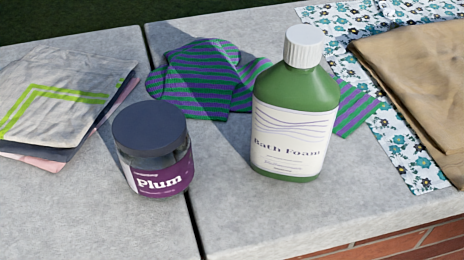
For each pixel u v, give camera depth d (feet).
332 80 1.288
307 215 1.537
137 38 2.197
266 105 1.335
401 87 1.876
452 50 2.075
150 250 1.450
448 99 1.854
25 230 1.495
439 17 2.316
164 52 2.077
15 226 1.505
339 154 1.714
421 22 2.283
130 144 1.336
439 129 1.740
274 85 1.282
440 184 1.614
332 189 1.607
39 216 1.532
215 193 1.598
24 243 1.462
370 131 1.791
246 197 1.587
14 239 1.472
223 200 1.578
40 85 1.915
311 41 1.151
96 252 1.444
